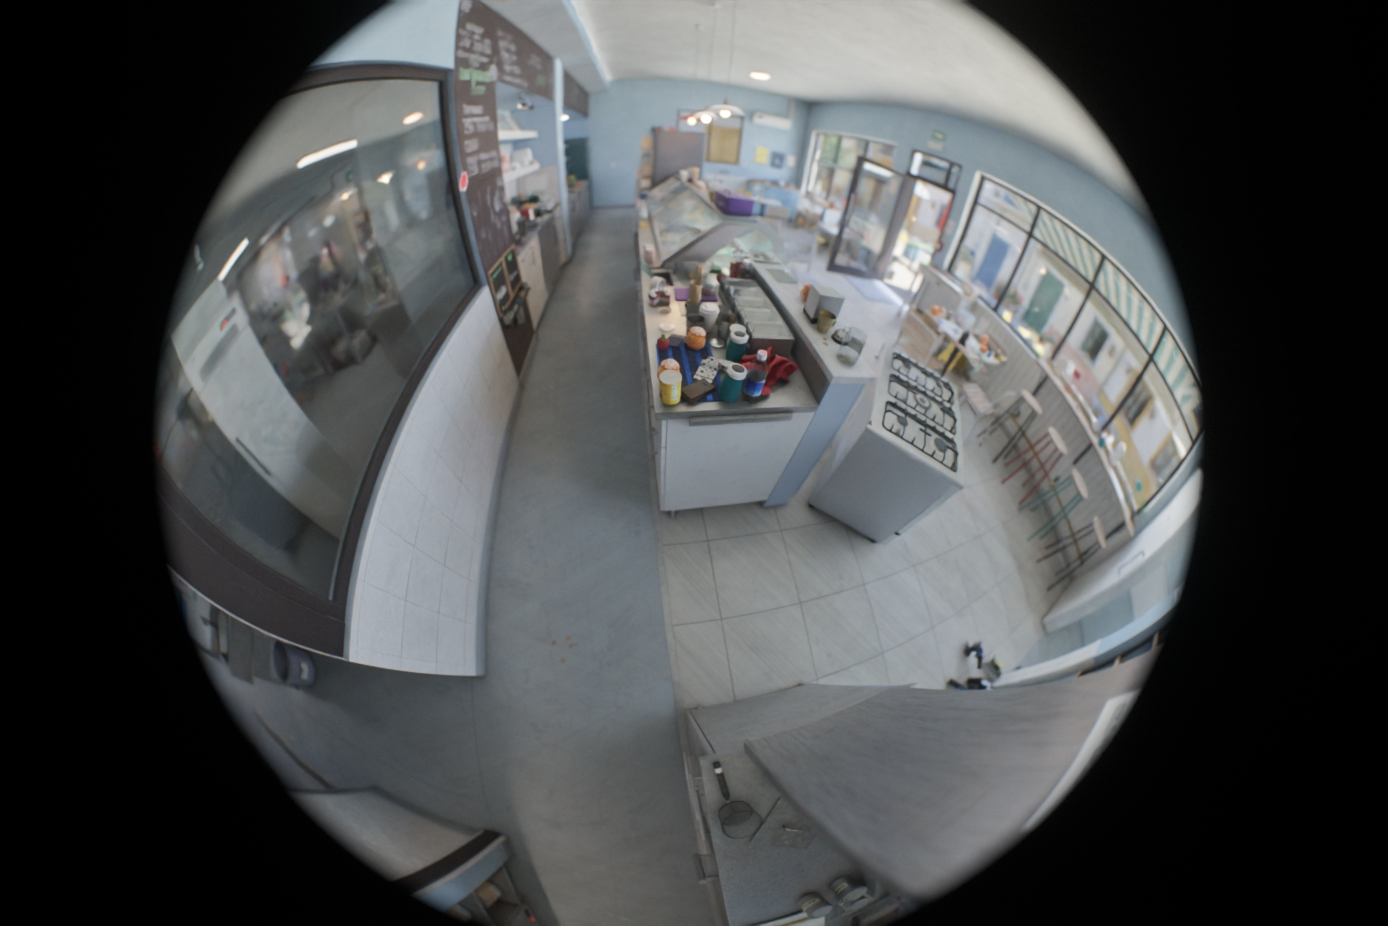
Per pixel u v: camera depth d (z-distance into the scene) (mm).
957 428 1348
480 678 1174
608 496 1918
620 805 838
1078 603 836
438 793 621
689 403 1163
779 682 1292
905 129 2512
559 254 3642
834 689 911
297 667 609
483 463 1695
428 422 1150
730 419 1180
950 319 2437
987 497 1994
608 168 5674
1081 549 1267
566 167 5061
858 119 3333
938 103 1448
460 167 1053
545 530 1750
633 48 2088
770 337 1296
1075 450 1491
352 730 641
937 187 2569
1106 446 1044
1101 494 1092
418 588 916
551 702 1167
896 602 1527
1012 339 2239
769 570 1679
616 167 5685
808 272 3230
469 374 1547
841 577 1647
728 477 1564
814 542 1787
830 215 5100
